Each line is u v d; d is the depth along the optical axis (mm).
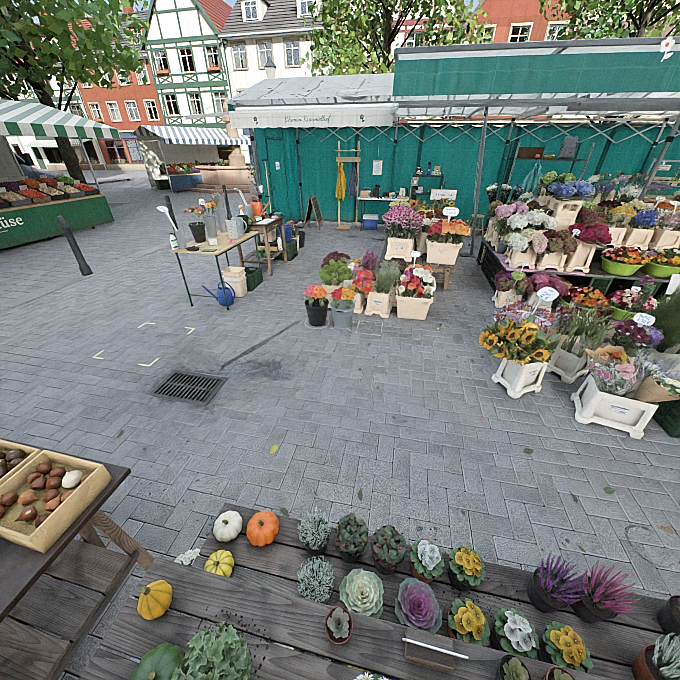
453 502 1696
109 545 1502
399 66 2390
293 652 702
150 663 639
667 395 1801
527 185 5906
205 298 4027
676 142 5869
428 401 2384
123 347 3024
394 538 1005
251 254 4927
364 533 1023
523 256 3754
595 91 2231
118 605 1299
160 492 1741
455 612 858
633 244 3859
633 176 6010
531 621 930
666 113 5661
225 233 4098
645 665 781
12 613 1068
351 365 2783
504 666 640
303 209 8093
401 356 2903
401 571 1047
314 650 705
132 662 685
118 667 677
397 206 4597
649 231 3764
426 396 2432
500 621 854
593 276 3652
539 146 6352
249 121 4301
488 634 821
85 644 1192
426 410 2301
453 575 962
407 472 1856
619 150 6099
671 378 1899
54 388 2497
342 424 2183
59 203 6718
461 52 2413
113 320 3510
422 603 861
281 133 6369
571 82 2230
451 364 2796
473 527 1583
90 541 1307
